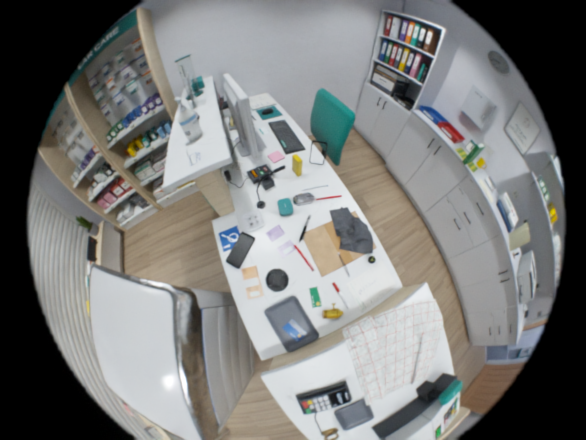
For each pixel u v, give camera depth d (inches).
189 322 15.86
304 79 52.91
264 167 34.14
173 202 64.61
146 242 56.37
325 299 24.97
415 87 47.04
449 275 53.14
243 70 40.83
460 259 45.30
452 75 26.27
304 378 14.79
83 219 28.85
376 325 17.50
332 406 11.58
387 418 9.78
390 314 18.06
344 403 11.69
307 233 29.39
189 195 66.55
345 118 31.50
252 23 24.49
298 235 29.35
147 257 53.64
